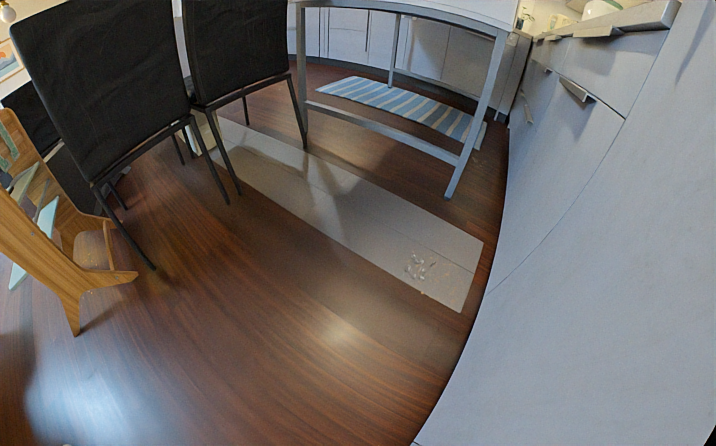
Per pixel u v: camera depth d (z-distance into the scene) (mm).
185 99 637
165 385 447
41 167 369
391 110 1616
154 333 554
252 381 520
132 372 437
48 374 268
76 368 350
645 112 106
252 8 618
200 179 1066
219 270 751
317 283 748
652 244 85
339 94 1786
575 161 319
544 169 506
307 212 947
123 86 415
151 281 680
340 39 2149
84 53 248
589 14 423
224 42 633
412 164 1192
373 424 455
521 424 143
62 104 260
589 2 399
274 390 510
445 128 1498
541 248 371
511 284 447
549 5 1004
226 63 696
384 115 1570
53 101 231
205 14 496
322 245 847
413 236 887
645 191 107
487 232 909
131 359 466
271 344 603
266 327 637
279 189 1029
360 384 538
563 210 327
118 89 405
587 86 283
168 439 328
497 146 1440
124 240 782
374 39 1955
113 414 309
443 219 949
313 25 2177
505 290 464
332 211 955
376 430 442
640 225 109
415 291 736
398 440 417
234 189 1022
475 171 1199
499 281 536
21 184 256
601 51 206
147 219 876
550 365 170
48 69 178
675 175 63
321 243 852
